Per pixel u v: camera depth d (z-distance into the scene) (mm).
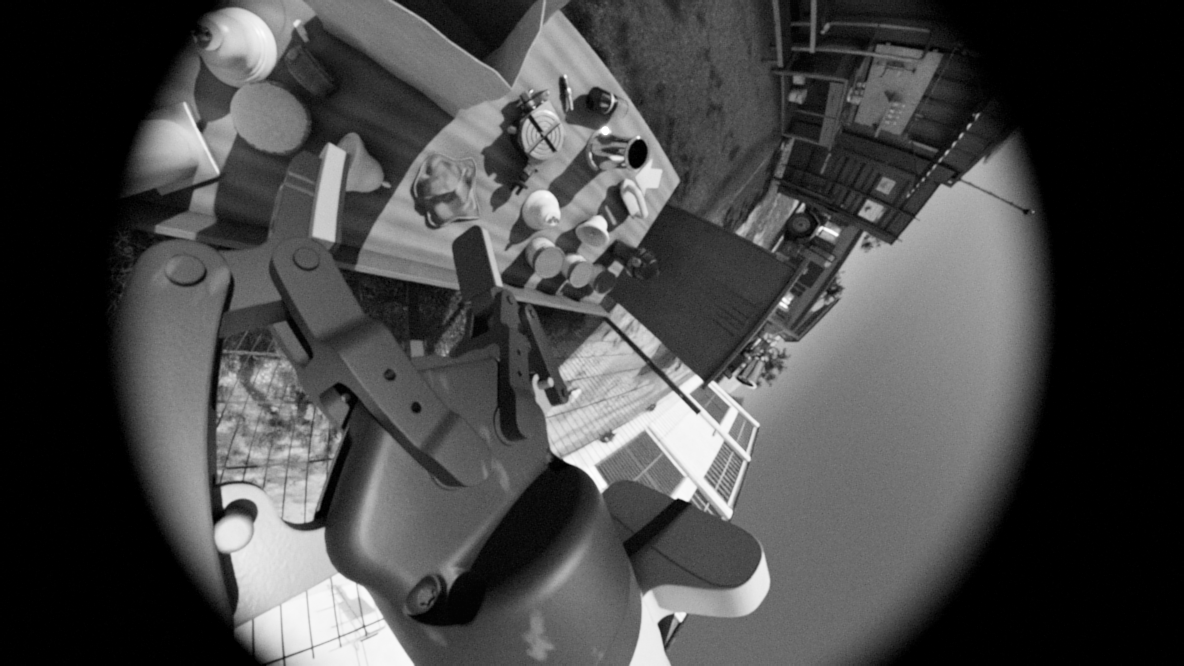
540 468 74
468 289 105
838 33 1080
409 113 296
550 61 356
